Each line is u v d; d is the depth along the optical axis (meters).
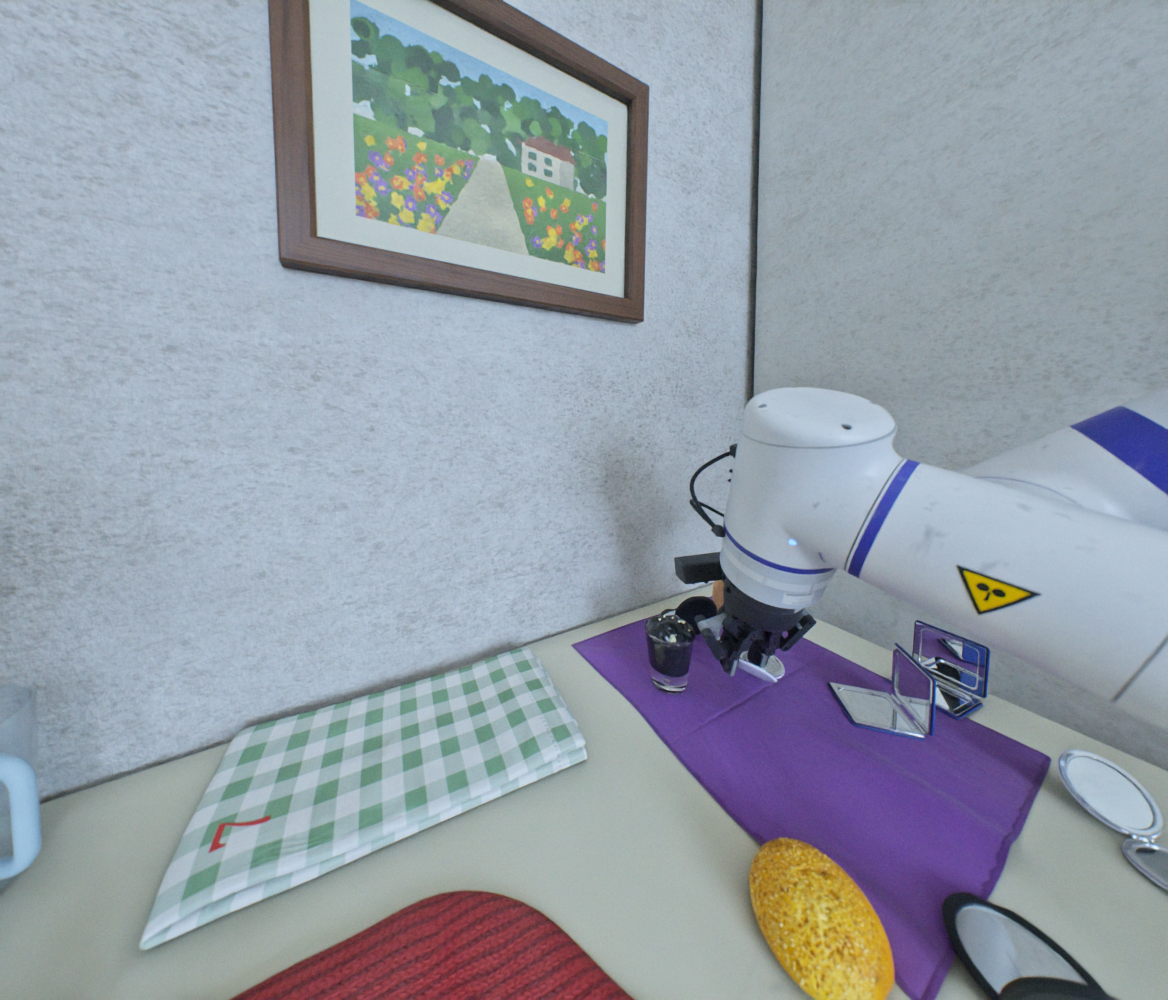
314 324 0.400
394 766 0.325
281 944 0.226
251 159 0.369
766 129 0.710
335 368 0.411
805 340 0.657
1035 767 0.339
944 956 0.217
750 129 0.739
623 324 0.605
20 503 0.307
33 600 0.312
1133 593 0.171
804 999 0.204
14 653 0.309
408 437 0.452
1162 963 0.217
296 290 0.391
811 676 0.459
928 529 0.223
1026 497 0.214
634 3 0.588
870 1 0.563
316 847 0.264
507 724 0.367
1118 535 0.185
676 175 0.648
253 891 0.246
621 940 0.228
